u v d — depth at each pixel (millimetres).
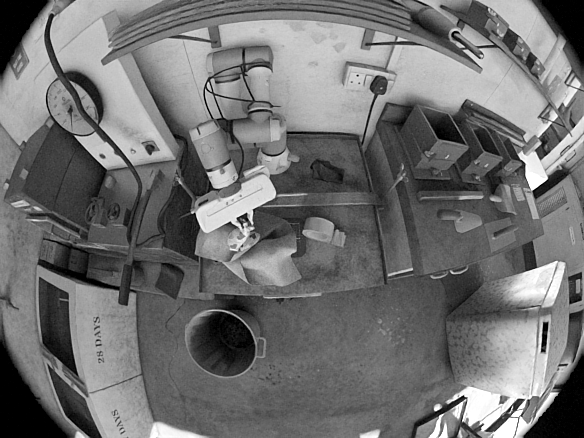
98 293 742
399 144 675
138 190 539
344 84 560
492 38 168
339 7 170
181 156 642
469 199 603
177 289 838
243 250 584
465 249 522
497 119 602
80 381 314
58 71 107
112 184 561
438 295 1242
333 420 855
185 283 859
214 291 571
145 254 661
